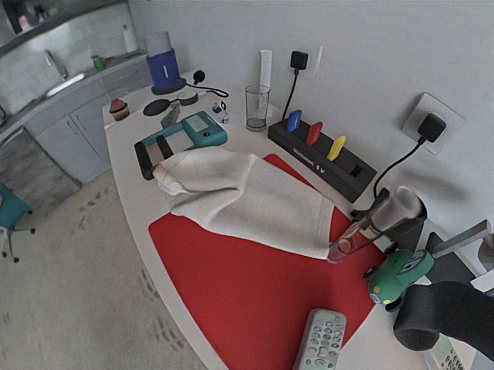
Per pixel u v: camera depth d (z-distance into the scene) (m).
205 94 0.542
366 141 0.329
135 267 0.992
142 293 0.899
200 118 0.385
